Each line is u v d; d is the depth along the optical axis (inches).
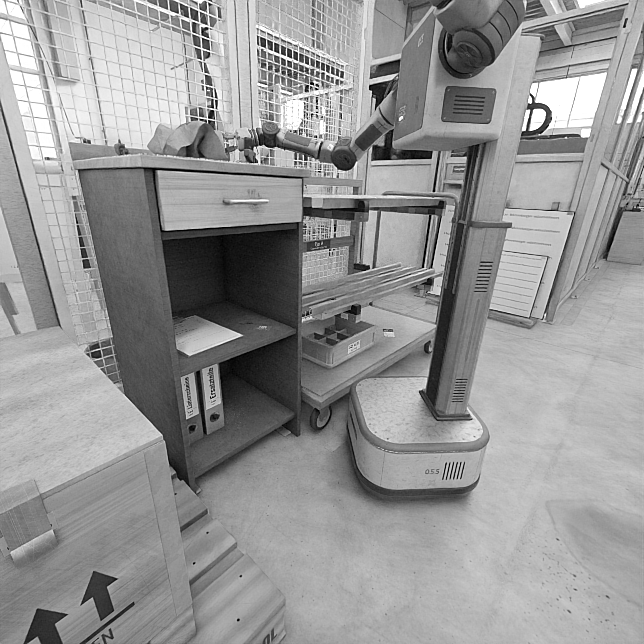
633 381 78.24
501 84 30.10
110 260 41.56
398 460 41.60
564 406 68.08
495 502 46.39
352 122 81.17
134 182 31.36
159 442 19.93
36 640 17.67
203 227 34.30
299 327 50.19
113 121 206.93
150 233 31.80
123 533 19.76
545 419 63.94
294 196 41.96
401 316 90.43
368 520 43.28
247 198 37.14
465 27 24.92
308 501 45.63
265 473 49.86
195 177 32.36
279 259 48.98
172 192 31.18
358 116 81.21
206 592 29.99
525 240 109.87
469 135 31.50
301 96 154.64
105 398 23.20
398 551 39.67
